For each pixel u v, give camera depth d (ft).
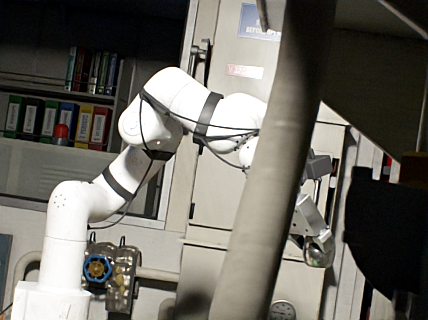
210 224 8.514
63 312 5.004
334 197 8.484
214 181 8.529
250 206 1.082
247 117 4.833
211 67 8.654
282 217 1.078
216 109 4.814
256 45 8.620
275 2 2.457
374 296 5.465
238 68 8.621
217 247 8.498
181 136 5.337
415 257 1.385
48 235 5.112
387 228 1.392
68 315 5.019
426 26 1.169
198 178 8.546
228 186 8.514
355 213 1.398
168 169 9.311
